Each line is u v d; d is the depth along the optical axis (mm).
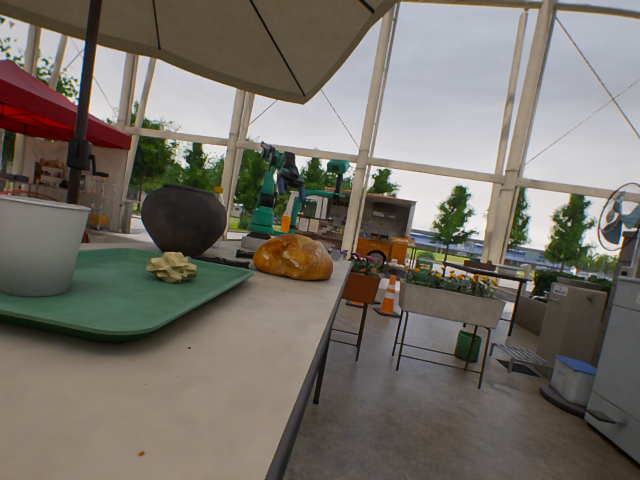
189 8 2446
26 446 130
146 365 214
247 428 168
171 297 374
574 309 2224
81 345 225
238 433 162
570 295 2233
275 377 231
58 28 2586
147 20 2582
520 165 6225
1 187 7359
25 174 7445
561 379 1899
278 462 150
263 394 205
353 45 2195
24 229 278
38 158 7373
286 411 190
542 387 1983
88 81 1484
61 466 124
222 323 327
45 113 5025
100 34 2687
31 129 7364
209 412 176
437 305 1929
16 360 192
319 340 327
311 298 525
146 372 205
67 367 194
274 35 2633
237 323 335
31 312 217
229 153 7127
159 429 155
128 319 281
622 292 1574
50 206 283
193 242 731
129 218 7033
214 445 151
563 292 2310
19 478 115
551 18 6024
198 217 706
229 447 151
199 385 201
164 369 213
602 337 2457
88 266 454
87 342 232
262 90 3196
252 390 207
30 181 7448
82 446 136
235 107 7059
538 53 5986
